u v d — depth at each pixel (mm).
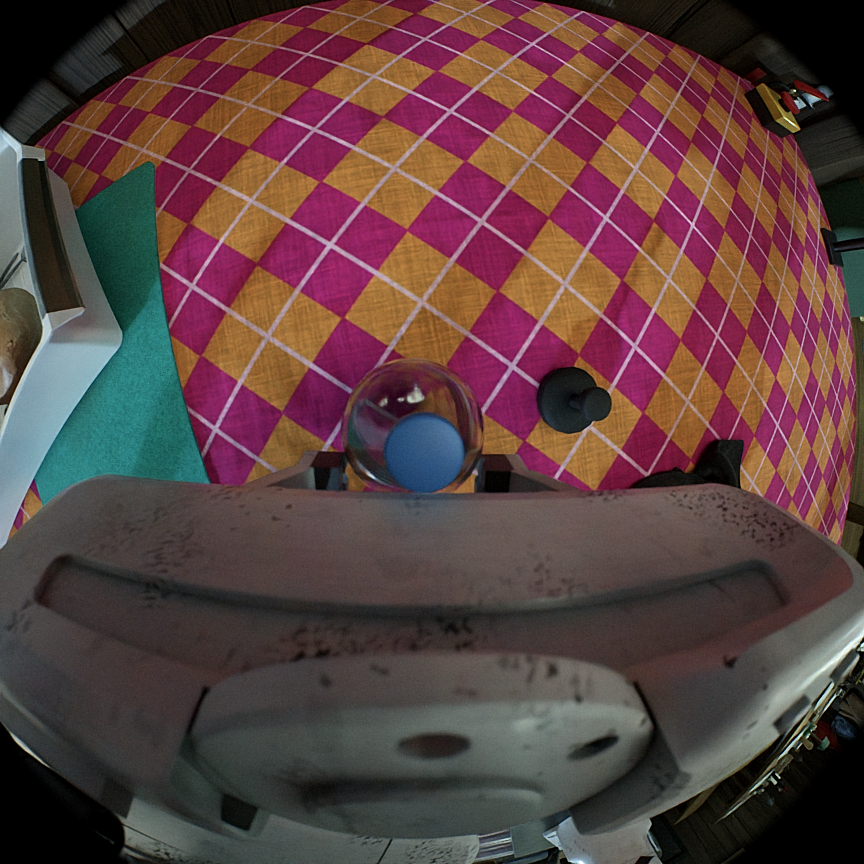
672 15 211
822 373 313
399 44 215
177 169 214
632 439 285
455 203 246
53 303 127
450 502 81
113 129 190
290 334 247
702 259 271
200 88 199
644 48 229
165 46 205
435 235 248
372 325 252
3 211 130
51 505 59
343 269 245
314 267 242
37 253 117
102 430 234
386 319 253
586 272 262
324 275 244
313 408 256
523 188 248
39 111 144
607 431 281
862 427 1499
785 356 298
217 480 255
